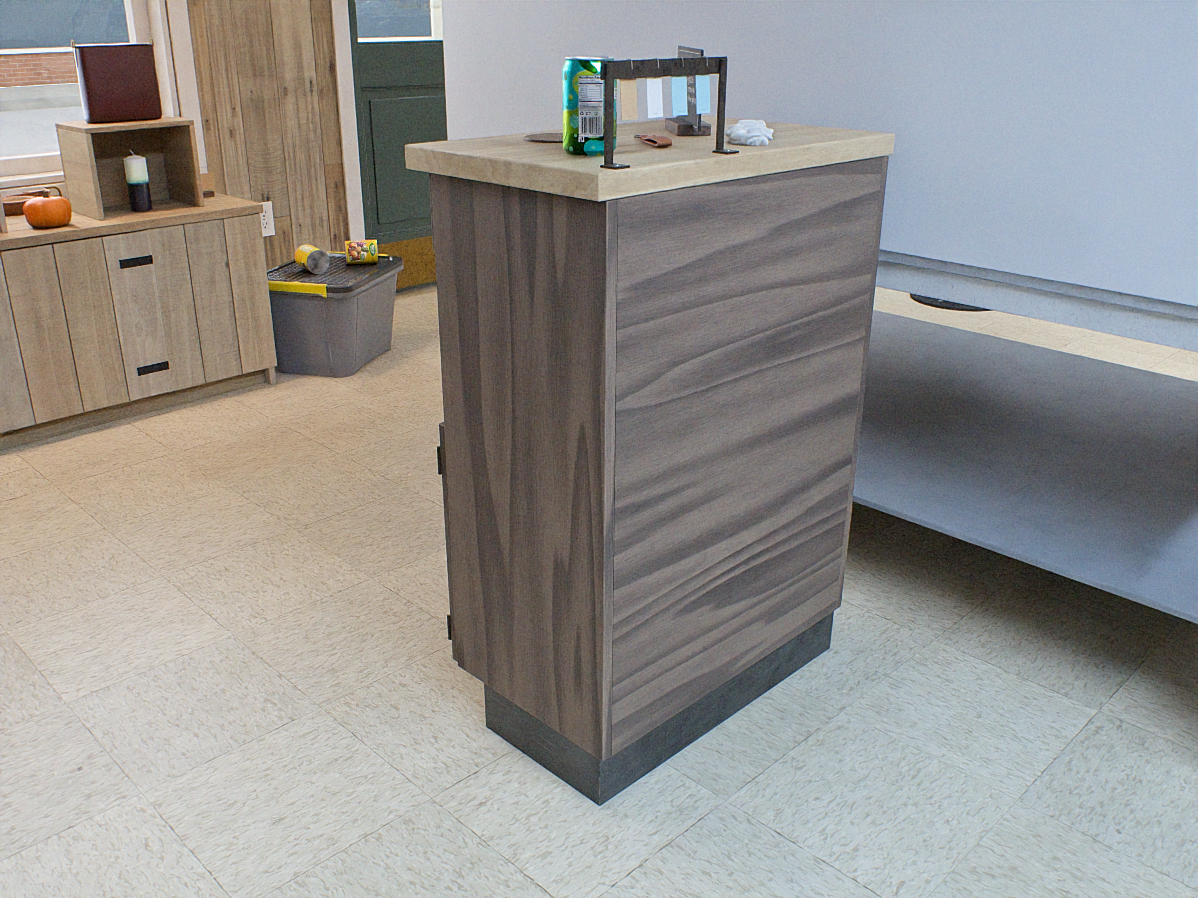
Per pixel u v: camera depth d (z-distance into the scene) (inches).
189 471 103.47
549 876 55.23
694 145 55.16
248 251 119.59
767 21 68.45
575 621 56.61
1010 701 69.32
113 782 61.64
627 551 54.61
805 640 72.18
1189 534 71.35
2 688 70.09
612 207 46.84
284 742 65.26
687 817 59.35
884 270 68.14
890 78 63.52
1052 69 56.70
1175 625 77.87
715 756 64.25
